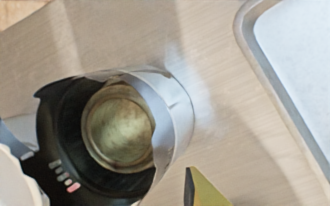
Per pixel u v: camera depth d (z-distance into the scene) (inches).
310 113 11.91
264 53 11.94
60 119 11.82
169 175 13.71
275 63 11.94
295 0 11.48
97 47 13.65
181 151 12.16
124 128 13.82
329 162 11.96
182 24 12.66
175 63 12.95
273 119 12.35
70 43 13.93
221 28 12.33
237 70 12.41
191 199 5.52
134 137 13.77
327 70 11.56
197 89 12.89
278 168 12.57
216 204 4.63
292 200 12.62
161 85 11.42
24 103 14.92
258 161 12.72
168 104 10.88
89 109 11.95
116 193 11.61
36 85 14.63
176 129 10.77
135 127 13.69
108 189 11.86
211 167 13.22
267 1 11.24
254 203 13.00
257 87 12.32
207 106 12.89
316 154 11.62
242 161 12.87
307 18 11.47
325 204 12.33
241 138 12.75
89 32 13.64
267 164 12.65
